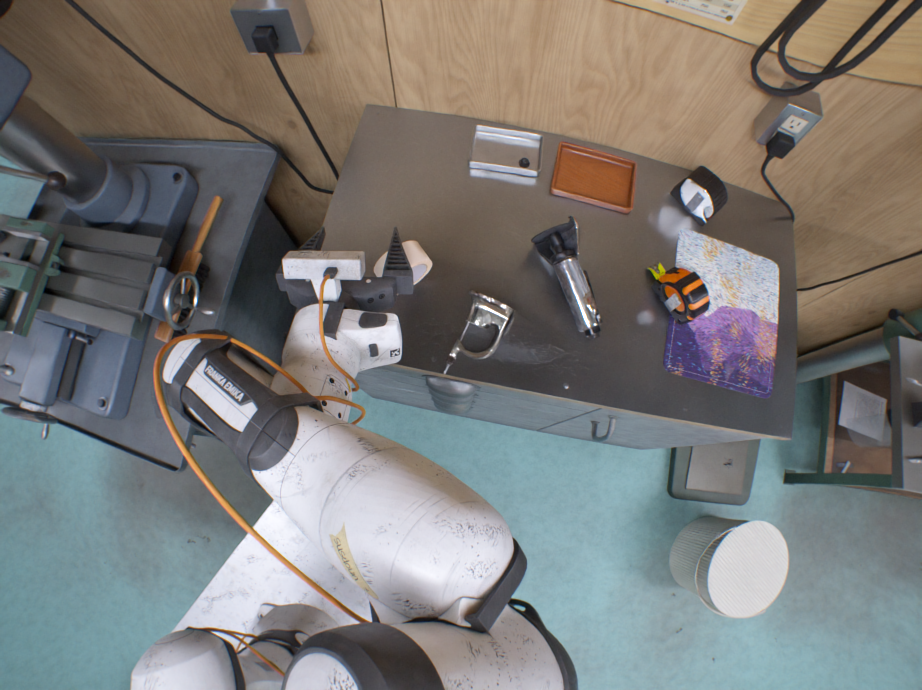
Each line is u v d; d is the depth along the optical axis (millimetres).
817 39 482
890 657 1434
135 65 806
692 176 779
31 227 743
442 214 838
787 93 547
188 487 1576
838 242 918
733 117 692
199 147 1082
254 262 1306
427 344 786
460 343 768
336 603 276
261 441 352
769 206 859
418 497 299
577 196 832
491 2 600
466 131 880
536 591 1516
